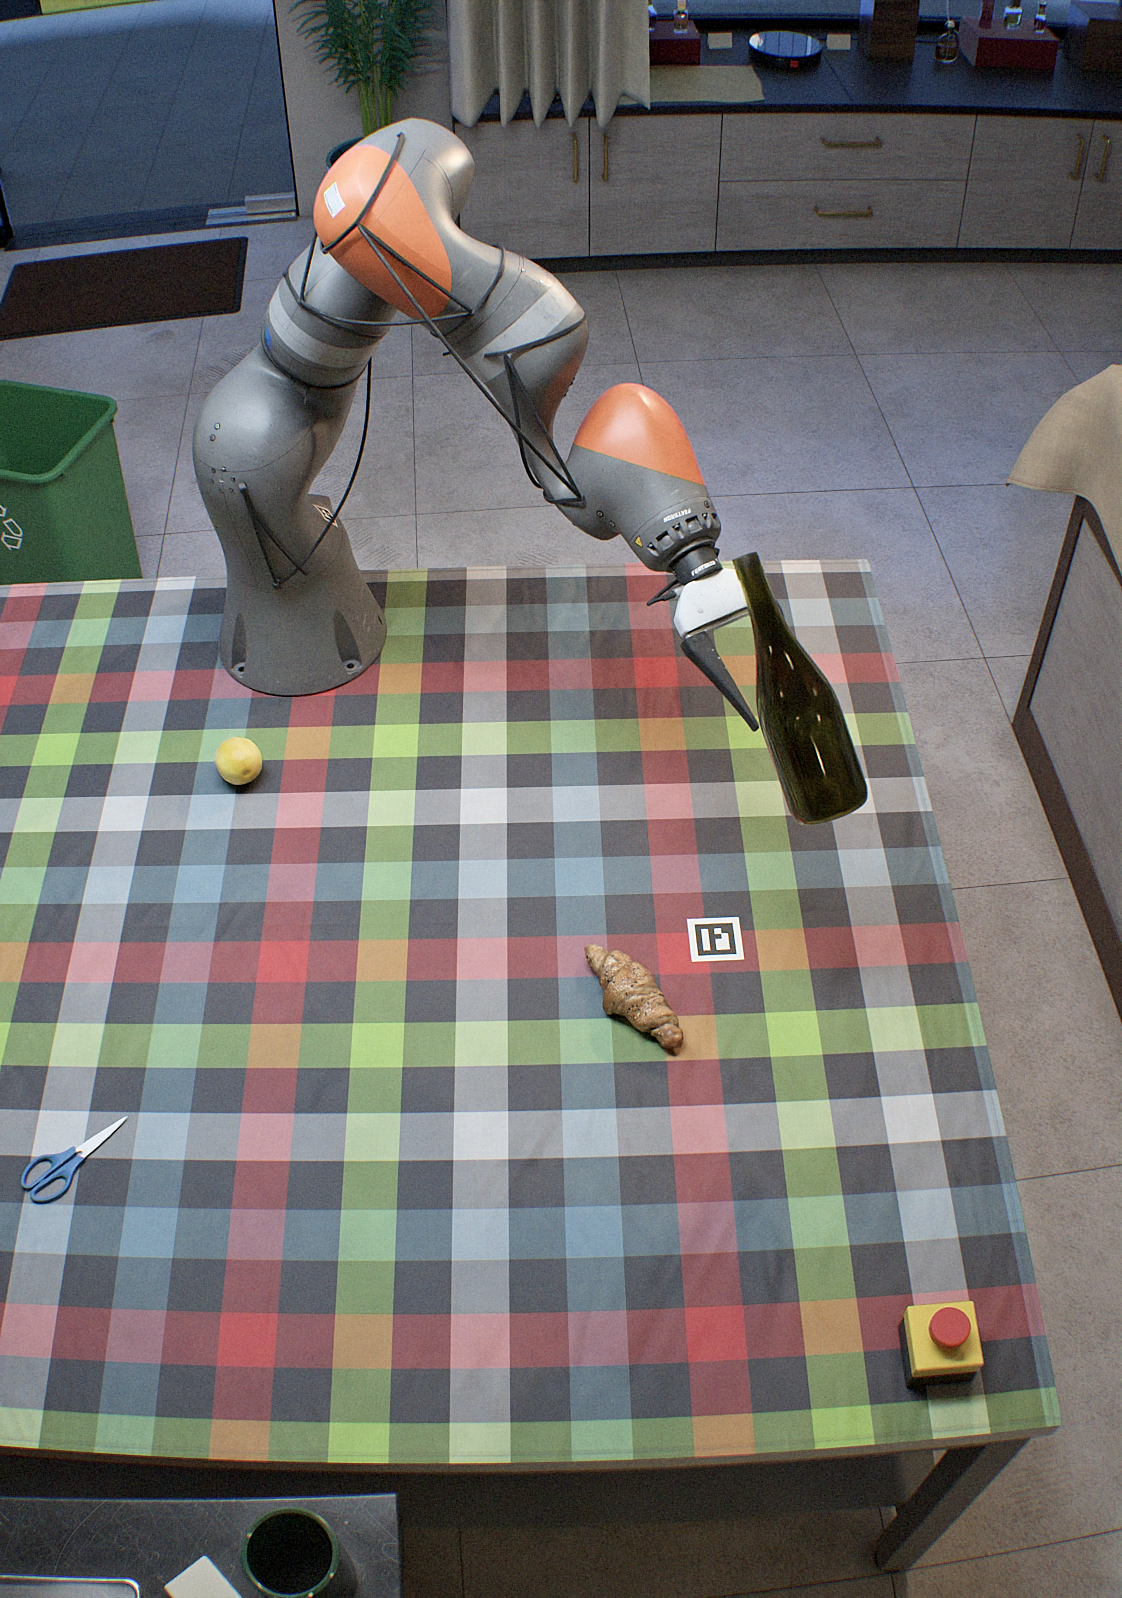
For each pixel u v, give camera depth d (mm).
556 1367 1398
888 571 3322
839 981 1705
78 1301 1442
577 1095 1611
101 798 1916
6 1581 1072
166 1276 1464
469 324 1529
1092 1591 1830
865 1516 1936
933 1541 1736
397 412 3777
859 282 4218
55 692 2053
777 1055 1640
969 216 4131
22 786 1933
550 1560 1908
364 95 4008
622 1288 1455
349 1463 1333
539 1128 1584
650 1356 1403
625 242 4136
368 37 3822
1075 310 4129
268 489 1794
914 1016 1669
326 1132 1582
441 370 3908
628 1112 1595
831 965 1721
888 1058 1632
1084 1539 1885
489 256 1512
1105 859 2554
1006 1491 1946
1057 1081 2421
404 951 1746
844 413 3750
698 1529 1934
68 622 2154
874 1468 1770
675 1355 1403
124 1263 1473
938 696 3049
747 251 4246
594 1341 1416
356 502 3521
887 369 3894
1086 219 4149
